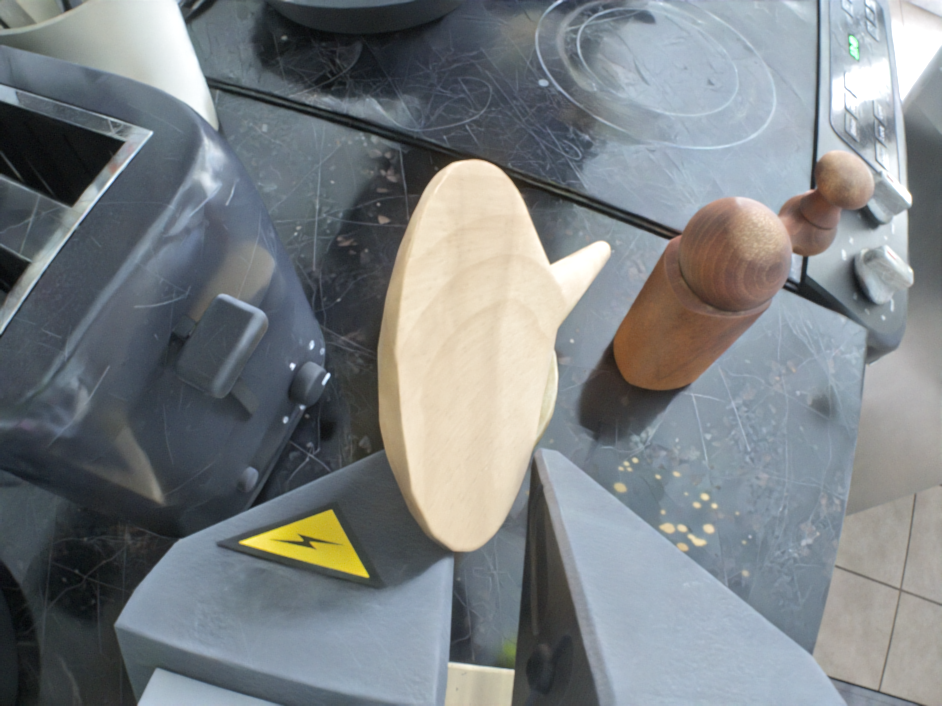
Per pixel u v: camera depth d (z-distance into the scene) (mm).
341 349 374
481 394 79
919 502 1271
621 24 506
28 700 278
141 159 193
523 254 99
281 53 472
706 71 487
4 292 249
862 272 414
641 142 446
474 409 76
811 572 330
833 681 1101
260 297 250
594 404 367
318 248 402
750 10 537
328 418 357
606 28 502
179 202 189
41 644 292
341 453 349
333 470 345
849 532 1241
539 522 88
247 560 52
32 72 213
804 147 459
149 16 307
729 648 54
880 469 1017
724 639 55
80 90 208
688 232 269
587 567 65
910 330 857
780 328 394
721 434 363
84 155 221
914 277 815
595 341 384
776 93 484
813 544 336
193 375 192
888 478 1000
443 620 51
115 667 292
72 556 315
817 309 402
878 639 1142
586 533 73
